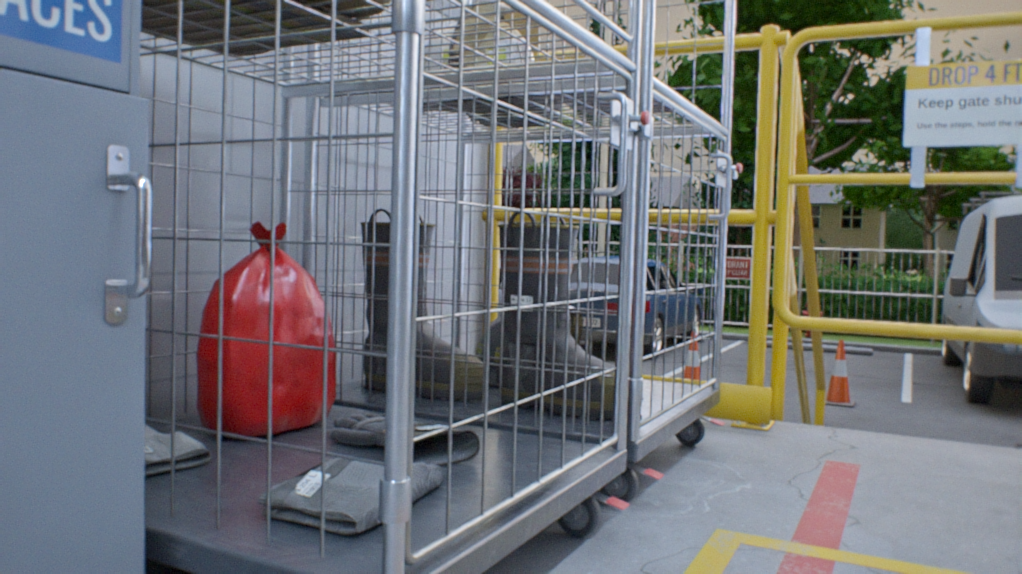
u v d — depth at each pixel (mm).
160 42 1461
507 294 1655
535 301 1621
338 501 936
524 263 1620
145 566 1131
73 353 743
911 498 1573
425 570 814
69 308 738
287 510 945
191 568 873
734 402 2217
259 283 1342
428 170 2288
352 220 1990
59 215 724
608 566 1192
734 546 1286
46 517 725
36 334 710
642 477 1675
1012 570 1209
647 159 1386
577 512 1298
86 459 760
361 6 1219
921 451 1968
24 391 702
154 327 1481
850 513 1471
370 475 1043
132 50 806
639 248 1391
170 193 1499
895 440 2082
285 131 1656
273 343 826
